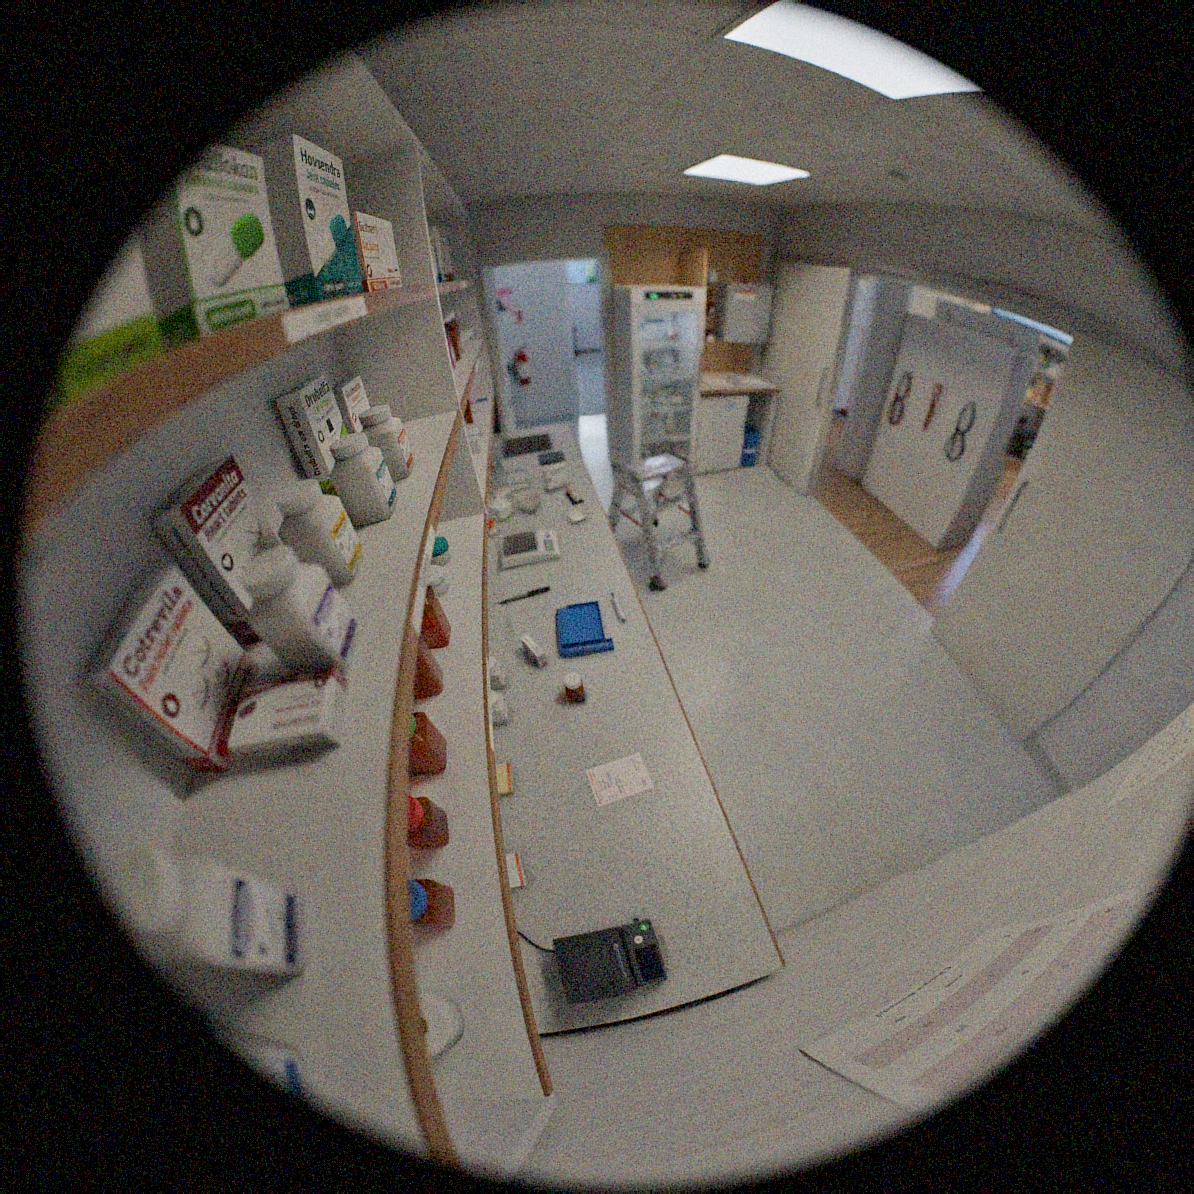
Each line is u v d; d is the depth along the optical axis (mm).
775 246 2898
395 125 308
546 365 4581
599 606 1420
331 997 126
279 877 174
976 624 2008
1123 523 1023
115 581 169
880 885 1249
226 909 106
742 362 3729
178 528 222
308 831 202
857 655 2301
